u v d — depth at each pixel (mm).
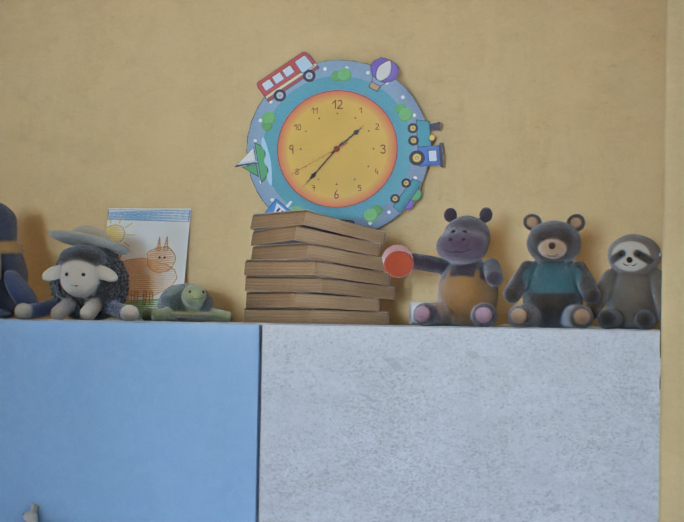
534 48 3321
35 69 3521
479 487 2923
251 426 3004
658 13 3276
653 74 3275
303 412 2986
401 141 3342
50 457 3076
